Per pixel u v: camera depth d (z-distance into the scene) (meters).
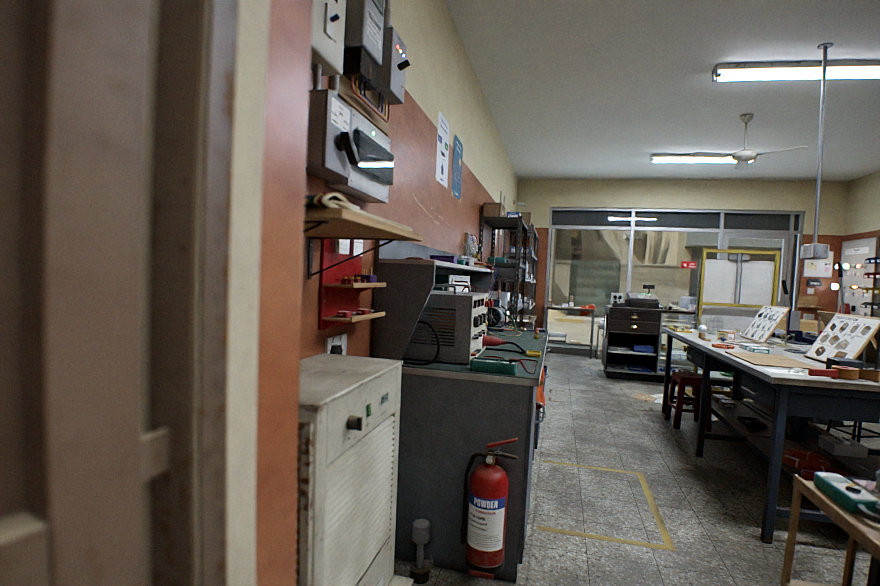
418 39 2.314
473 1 2.755
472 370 1.859
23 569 0.317
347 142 1.340
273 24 0.560
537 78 3.800
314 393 1.005
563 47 3.259
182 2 0.457
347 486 1.092
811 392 2.073
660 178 7.131
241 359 0.542
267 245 0.579
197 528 0.484
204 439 0.482
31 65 0.326
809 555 2.040
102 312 0.361
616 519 2.350
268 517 0.610
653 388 5.411
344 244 1.552
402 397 1.913
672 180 7.169
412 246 2.344
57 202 0.327
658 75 3.606
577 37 3.109
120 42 0.358
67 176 0.332
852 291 6.258
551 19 2.907
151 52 0.477
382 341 1.926
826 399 2.093
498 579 1.839
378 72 1.735
